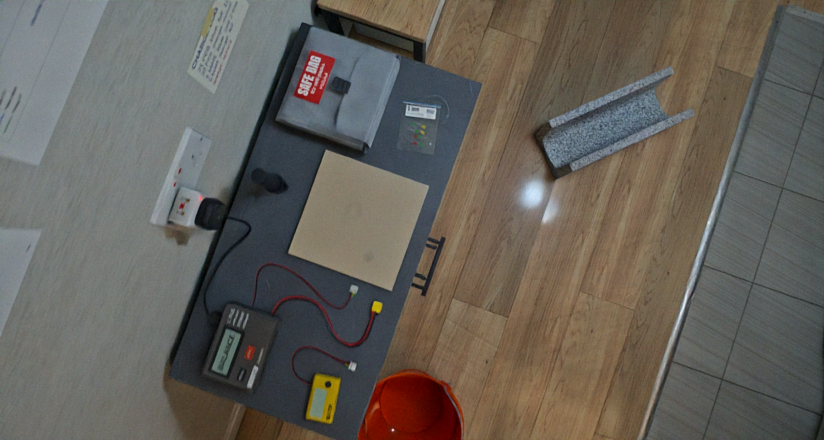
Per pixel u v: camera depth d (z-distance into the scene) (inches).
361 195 40.43
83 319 28.00
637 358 72.41
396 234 40.19
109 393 33.73
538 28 75.61
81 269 26.31
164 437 46.61
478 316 73.11
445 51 75.60
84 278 26.82
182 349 40.23
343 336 40.11
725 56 74.94
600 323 72.79
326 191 40.49
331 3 43.84
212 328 40.30
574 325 72.83
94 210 25.70
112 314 30.73
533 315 73.01
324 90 39.45
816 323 72.34
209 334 40.27
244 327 38.55
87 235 25.84
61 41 20.04
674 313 72.72
